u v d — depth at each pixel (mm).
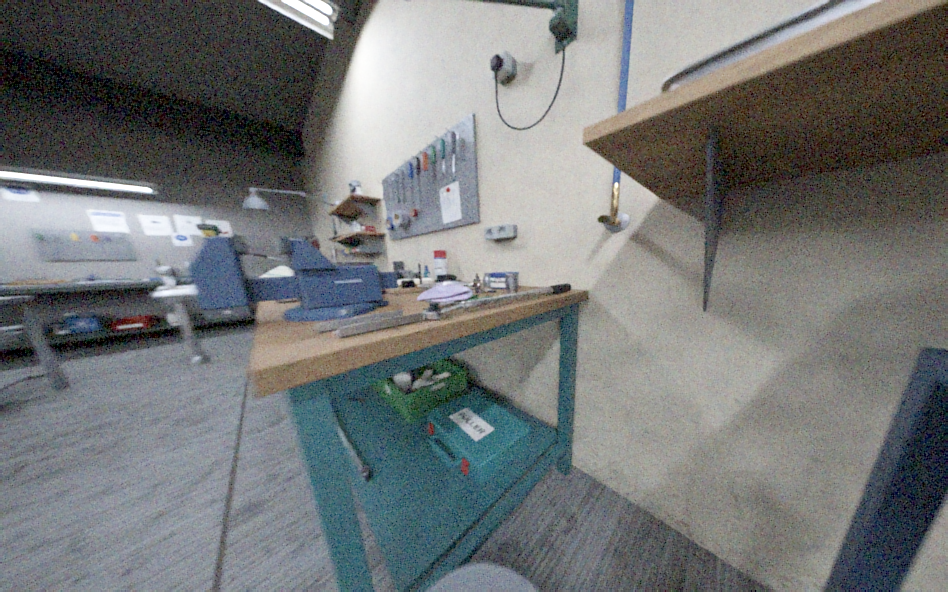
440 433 809
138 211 2761
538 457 757
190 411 1287
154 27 1729
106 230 2638
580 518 701
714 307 518
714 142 250
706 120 227
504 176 863
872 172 360
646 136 254
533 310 521
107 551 652
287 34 1809
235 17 1676
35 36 1770
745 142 274
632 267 619
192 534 688
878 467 267
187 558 631
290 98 2496
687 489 623
